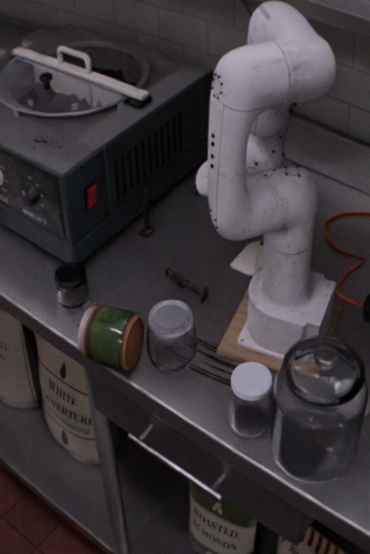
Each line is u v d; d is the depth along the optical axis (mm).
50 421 1914
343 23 1103
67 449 1923
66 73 1523
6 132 1372
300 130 1581
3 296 1354
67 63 1523
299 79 917
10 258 1429
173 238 1455
